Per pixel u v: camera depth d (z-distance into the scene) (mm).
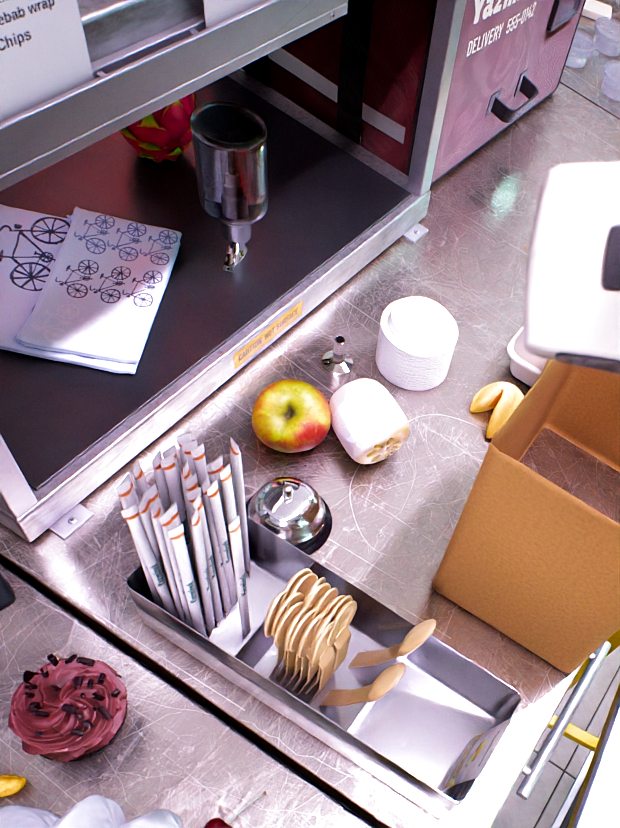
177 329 722
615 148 1144
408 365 783
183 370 702
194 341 720
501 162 1054
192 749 591
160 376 692
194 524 467
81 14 401
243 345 745
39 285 700
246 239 764
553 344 253
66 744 518
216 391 754
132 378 684
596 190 245
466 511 581
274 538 617
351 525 721
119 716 543
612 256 243
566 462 826
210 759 591
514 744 659
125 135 775
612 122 1176
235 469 515
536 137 1105
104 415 659
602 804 758
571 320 251
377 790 612
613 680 1721
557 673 702
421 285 899
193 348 716
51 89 397
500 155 1062
